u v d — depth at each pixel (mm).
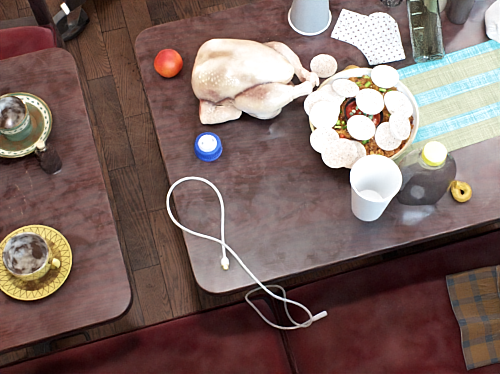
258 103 1622
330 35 1768
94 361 1724
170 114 1699
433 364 1714
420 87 1714
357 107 1618
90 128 1689
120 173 2351
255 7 1798
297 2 1707
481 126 1678
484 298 1760
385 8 1793
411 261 1810
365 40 1754
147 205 2313
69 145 1674
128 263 2248
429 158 1449
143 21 2547
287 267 1570
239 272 1567
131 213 2304
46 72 1741
